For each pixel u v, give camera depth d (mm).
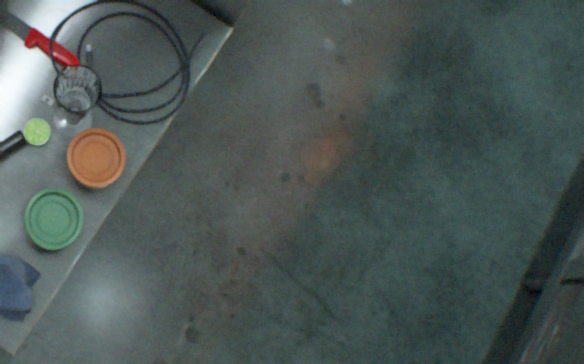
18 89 1049
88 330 1767
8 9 1088
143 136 1028
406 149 1909
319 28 2014
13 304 929
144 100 1045
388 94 1955
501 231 1844
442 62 1984
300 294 1795
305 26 2015
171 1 1093
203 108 1941
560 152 1907
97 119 1036
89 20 1083
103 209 996
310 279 1806
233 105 1944
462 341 1762
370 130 1924
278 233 1840
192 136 1918
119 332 1766
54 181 1008
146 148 1023
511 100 1951
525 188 1878
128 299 1790
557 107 1945
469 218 1854
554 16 2027
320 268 1814
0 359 1746
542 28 2016
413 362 1747
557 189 1877
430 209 1860
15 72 1057
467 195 1872
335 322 1775
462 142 1915
